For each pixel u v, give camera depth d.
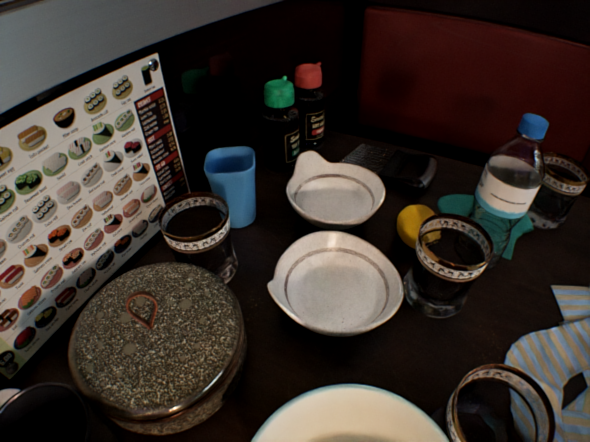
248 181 0.429
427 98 0.990
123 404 0.233
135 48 0.331
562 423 0.263
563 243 0.448
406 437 0.239
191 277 0.323
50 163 0.295
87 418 0.200
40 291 0.318
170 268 0.332
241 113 0.586
